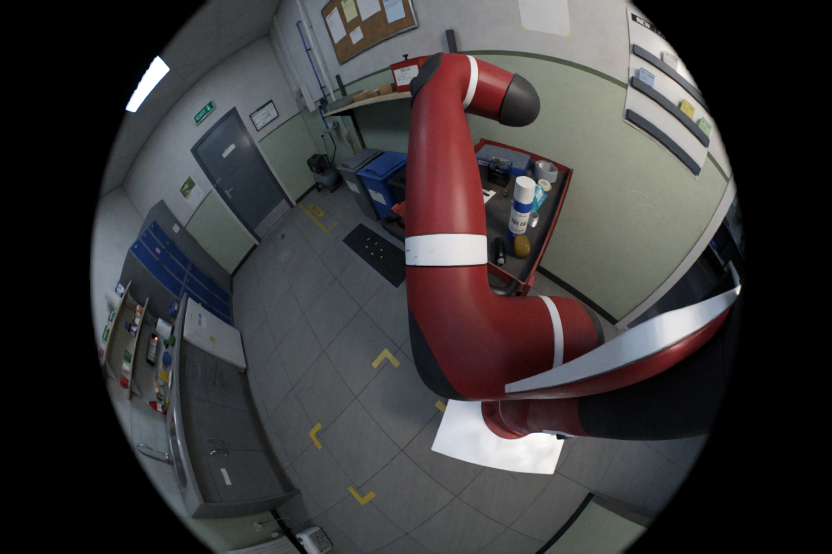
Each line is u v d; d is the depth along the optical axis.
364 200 1.754
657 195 0.306
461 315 0.195
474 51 0.518
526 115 0.230
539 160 0.720
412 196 0.209
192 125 0.747
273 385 1.232
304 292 1.701
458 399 0.210
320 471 0.821
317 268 1.829
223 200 1.753
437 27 0.482
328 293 1.623
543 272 1.249
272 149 2.048
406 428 0.957
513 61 0.456
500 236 0.546
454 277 0.196
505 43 0.402
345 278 1.667
